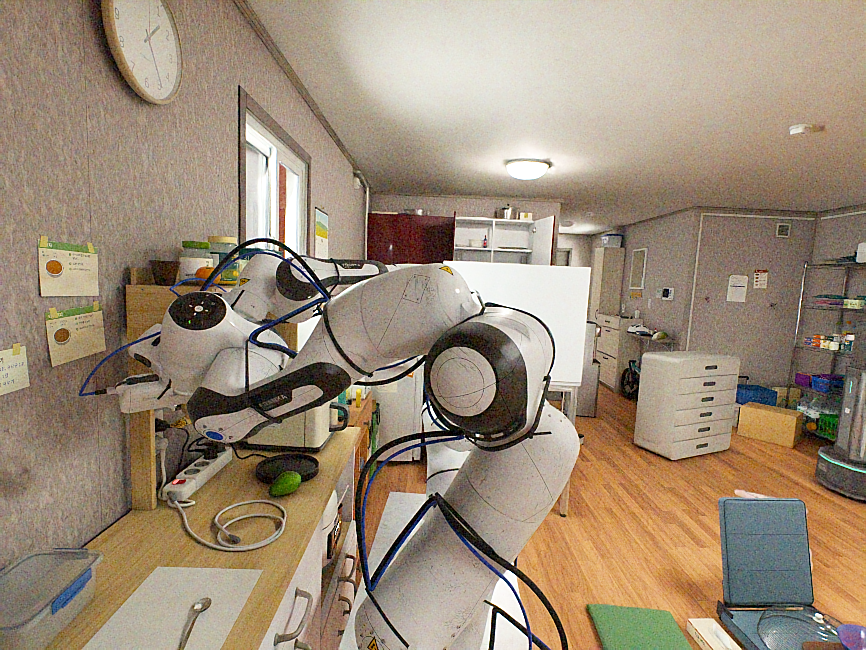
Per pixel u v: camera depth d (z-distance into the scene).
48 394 0.877
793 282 5.169
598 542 2.586
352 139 3.180
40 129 0.833
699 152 3.105
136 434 1.093
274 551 0.974
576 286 2.669
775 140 2.793
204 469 1.264
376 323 0.520
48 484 0.887
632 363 5.877
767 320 5.219
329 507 1.463
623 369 6.260
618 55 1.859
